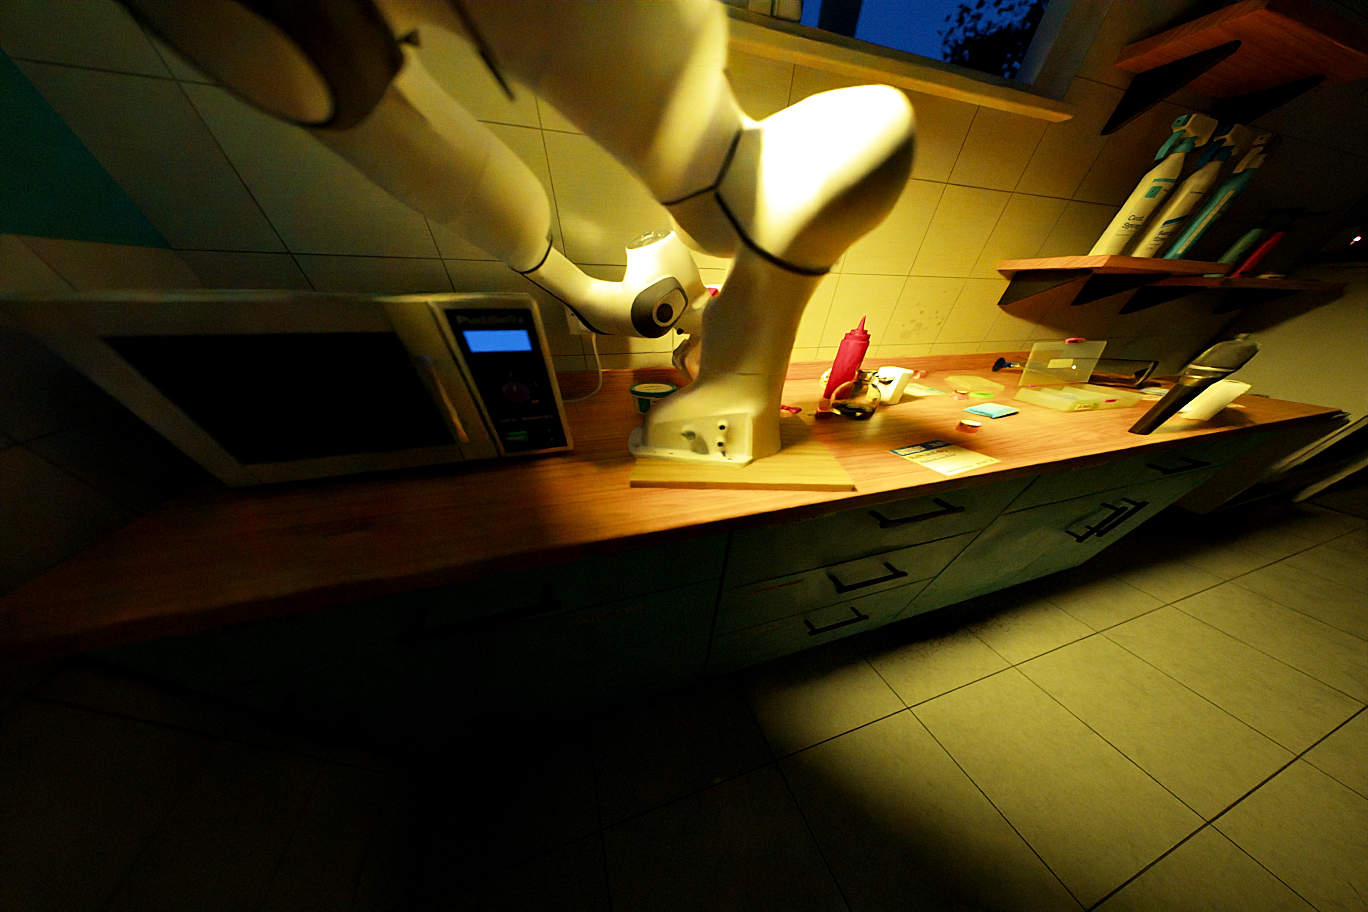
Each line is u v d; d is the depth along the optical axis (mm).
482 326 355
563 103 225
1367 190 1118
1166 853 691
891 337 967
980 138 692
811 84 566
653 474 429
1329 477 1795
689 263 514
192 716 383
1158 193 720
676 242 486
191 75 406
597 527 356
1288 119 862
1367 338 1187
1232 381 669
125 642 261
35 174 366
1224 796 772
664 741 845
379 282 578
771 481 418
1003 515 705
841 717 900
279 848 434
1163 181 706
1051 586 1316
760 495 417
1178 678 1008
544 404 432
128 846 315
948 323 992
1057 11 637
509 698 612
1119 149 790
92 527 343
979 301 970
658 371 814
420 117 265
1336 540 1600
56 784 286
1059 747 849
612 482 438
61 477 331
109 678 329
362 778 581
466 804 736
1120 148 789
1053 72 682
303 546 323
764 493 421
